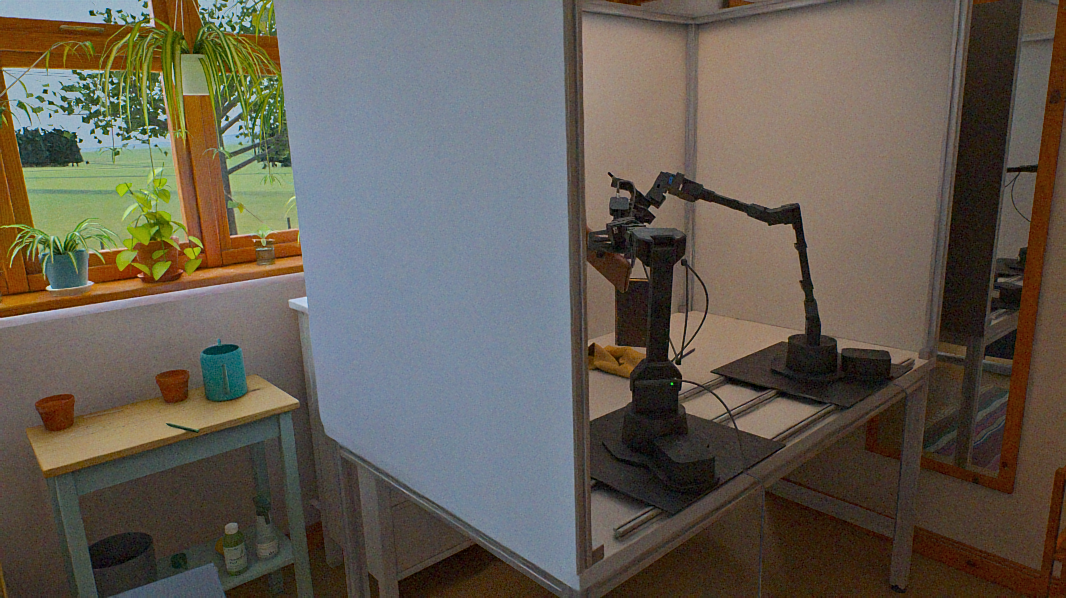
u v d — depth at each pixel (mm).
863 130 2089
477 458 1229
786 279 2361
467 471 1261
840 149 2150
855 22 2051
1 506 1931
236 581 1959
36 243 1855
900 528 2175
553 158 956
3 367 1887
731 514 2701
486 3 999
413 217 1242
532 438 1102
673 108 2452
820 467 2654
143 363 2111
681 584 2293
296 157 1551
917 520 2410
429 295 1250
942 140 1913
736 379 1915
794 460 1566
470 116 1072
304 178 1540
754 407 1703
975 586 2233
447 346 1236
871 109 2062
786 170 2291
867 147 2090
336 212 1457
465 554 2501
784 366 1898
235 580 1963
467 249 1140
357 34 1271
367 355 1470
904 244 2062
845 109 2117
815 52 2153
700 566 2385
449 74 1092
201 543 2153
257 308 2310
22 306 1884
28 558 1992
